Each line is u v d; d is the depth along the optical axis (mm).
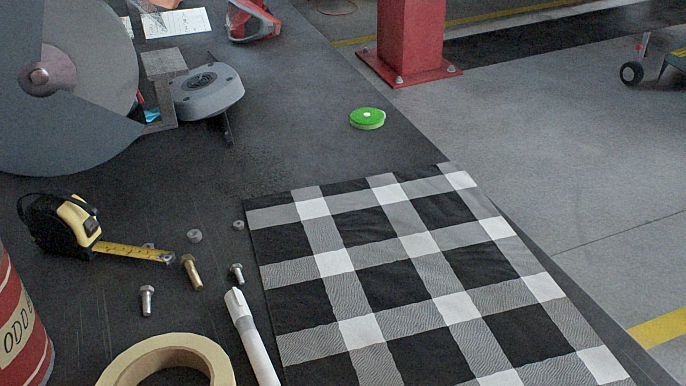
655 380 494
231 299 557
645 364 507
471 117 2660
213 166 769
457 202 693
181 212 693
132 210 698
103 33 625
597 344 523
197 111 829
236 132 838
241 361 519
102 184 742
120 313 568
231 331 547
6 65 589
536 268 601
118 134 674
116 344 538
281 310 564
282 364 515
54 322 561
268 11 1175
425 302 568
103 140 671
